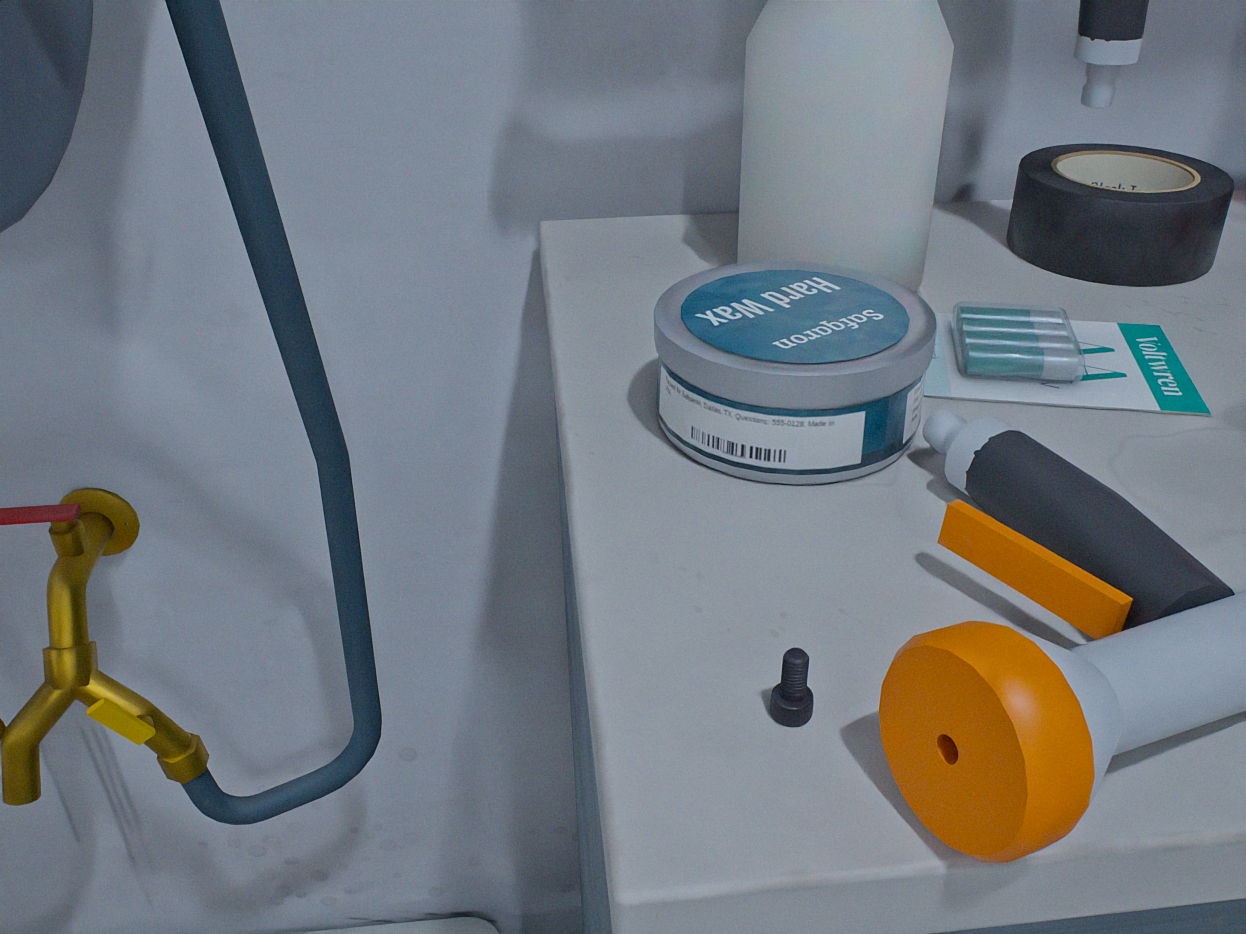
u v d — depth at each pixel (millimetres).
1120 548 353
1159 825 299
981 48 708
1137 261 608
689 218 721
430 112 693
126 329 745
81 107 669
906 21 519
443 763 988
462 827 1034
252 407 786
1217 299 601
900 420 447
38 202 695
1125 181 678
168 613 871
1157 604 333
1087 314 585
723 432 442
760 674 352
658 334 457
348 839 1026
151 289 733
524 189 725
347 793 995
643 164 724
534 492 848
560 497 793
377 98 685
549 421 817
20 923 1040
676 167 728
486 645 922
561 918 1119
